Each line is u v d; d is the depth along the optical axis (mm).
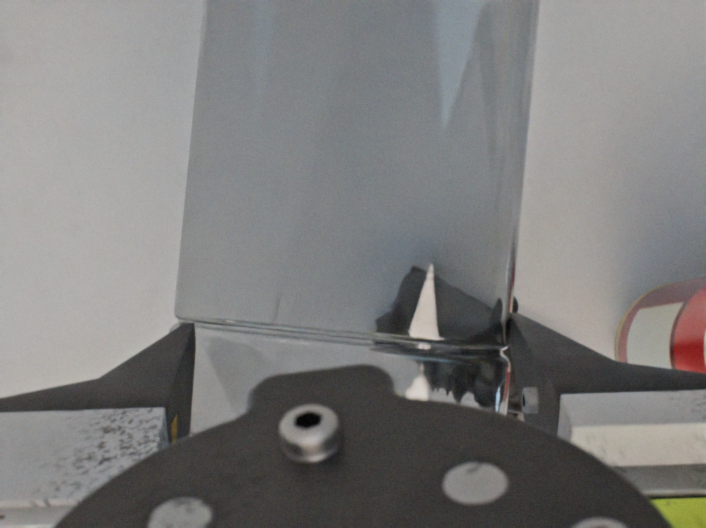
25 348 570
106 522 114
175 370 263
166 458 122
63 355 569
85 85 578
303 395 129
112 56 579
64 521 115
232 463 120
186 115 577
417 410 124
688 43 578
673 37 578
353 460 118
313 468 118
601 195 573
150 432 232
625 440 235
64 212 574
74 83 578
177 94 578
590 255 571
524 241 572
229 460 120
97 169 575
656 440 235
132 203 574
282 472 118
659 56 577
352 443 121
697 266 570
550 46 578
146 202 574
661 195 573
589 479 112
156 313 570
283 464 119
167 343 283
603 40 578
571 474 113
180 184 575
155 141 576
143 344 569
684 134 575
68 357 569
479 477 114
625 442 235
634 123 575
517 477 113
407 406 125
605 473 113
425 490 113
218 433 124
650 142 574
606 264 571
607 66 577
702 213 572
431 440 120
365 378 130
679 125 575
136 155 576
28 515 214
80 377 569
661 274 570
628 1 579
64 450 228
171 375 260
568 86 577
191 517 114
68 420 236
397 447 119
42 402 246
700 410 237
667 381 250
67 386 254
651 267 570
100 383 255
